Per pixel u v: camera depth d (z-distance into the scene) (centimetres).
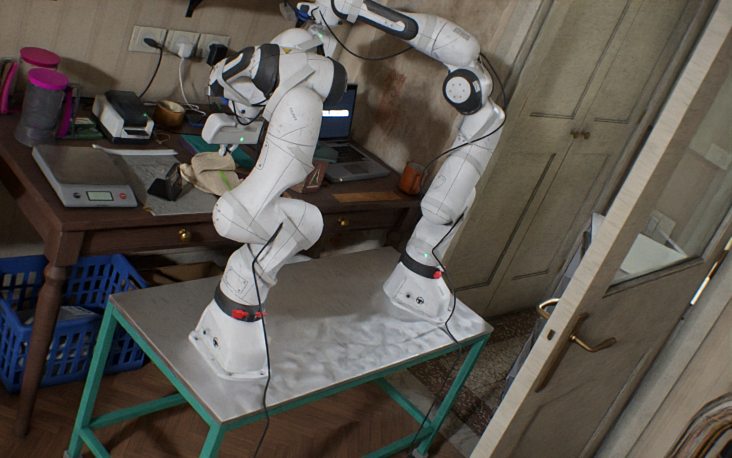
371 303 240.4
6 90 224.9
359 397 305.6
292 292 229.4
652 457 248.1
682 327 238.5
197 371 184.6
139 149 241.8
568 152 357.3
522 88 284.0
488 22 279.4
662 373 242.8
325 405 294.0
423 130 301.5
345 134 304.4
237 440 261.5
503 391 336.3
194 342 192.4
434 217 229.0
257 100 217.7
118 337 257.7
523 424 184.4
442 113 295.2
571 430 225.3
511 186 342.4
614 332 194.7
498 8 276.3
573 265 314.4
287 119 174.5
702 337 233.8
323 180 273.1
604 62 334.6
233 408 178.4
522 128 320.1
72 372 252.7
